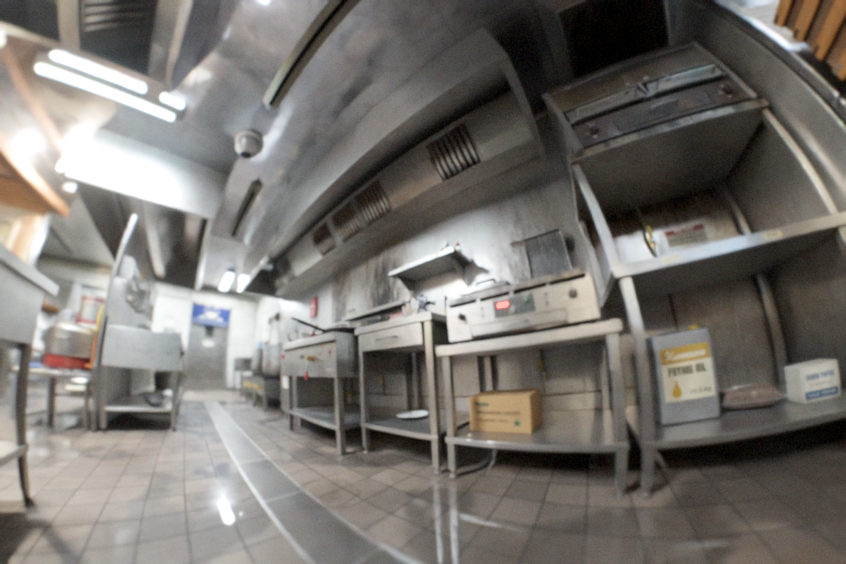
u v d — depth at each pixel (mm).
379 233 2425
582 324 728
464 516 614
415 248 2077
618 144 634
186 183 1478
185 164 1458
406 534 541
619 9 544
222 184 1762
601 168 770
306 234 2876
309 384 2055
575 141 760
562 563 338
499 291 924
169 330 3665
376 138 1285
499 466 970
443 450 1287
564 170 1293
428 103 1021
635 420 703
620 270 625
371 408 1938
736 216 588
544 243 1293
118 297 1164
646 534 320
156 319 3517
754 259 405
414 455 1233
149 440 949
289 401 1792
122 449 716
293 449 1281
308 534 511
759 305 528
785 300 404
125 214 1717
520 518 554
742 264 456
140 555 234
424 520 610
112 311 1079
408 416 1434
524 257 1432
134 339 1128
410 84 1182
